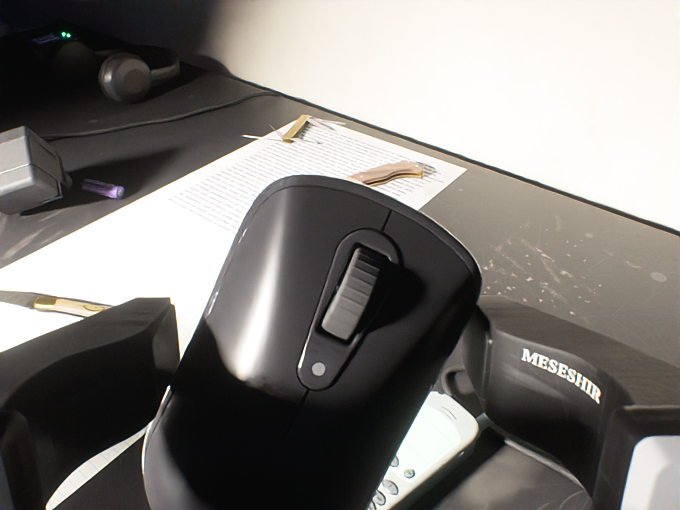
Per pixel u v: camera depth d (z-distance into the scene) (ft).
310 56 2.869
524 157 2.354
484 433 1.290
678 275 1.733
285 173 2.230
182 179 2.195
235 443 0.358
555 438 0.353
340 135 2.496
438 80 2.447
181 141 2.460
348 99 2.840
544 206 2.042
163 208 2.032
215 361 0.375
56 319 1.582
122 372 0.356
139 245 1.856
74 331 0.363
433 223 0.373
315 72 2.899
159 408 0.424
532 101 2.215
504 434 1.287
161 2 3.460
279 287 0.353
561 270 1.753
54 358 0.324
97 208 2.038
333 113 2.956
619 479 0.212
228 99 2.826
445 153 2.609
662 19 1.801
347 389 0.352
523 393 0.362
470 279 0.370
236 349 0.363
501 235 1.901
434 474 1.138
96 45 3.505
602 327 1.557
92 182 2.086
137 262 1.785
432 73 2.449
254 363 0.354
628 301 1.640
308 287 0.353
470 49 2.280
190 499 0.371
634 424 0.208
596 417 0.319
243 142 2.451
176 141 2.460
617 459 0.213
